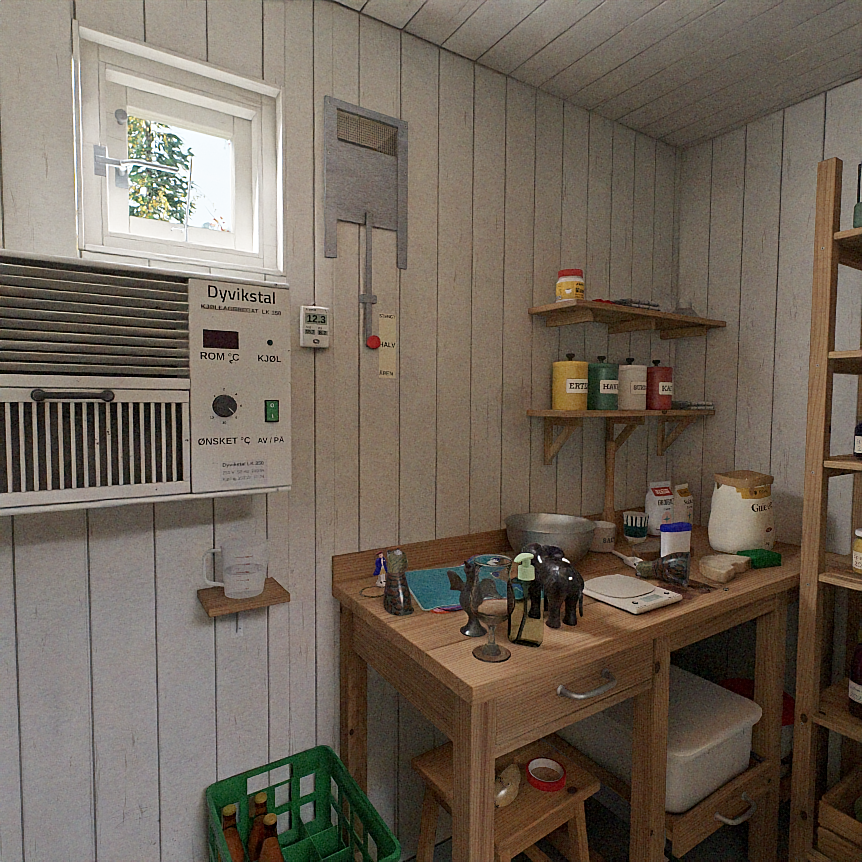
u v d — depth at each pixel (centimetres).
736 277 193.8
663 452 208.9
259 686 130.7
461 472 160.4
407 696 113.5
